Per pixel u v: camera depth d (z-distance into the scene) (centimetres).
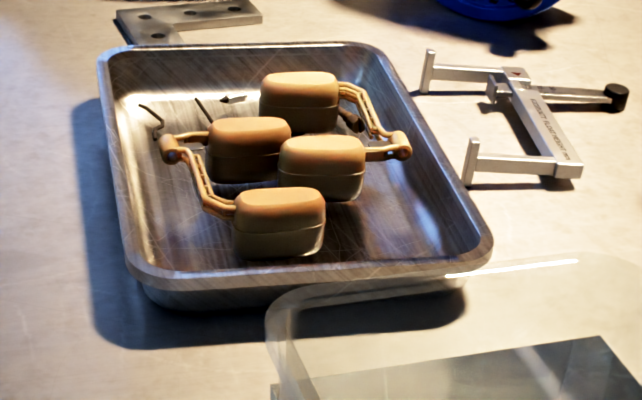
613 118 51.6
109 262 40.5
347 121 48.1
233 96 49.3
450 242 41.7
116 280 39.7
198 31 55.9
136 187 43.9
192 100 49.9
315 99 46.8
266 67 50.6
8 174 44.6
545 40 57.7
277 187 43.8
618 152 49.2
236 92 49.6
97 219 42.6
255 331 38.0
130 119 48.2
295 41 55.7
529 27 58.9
